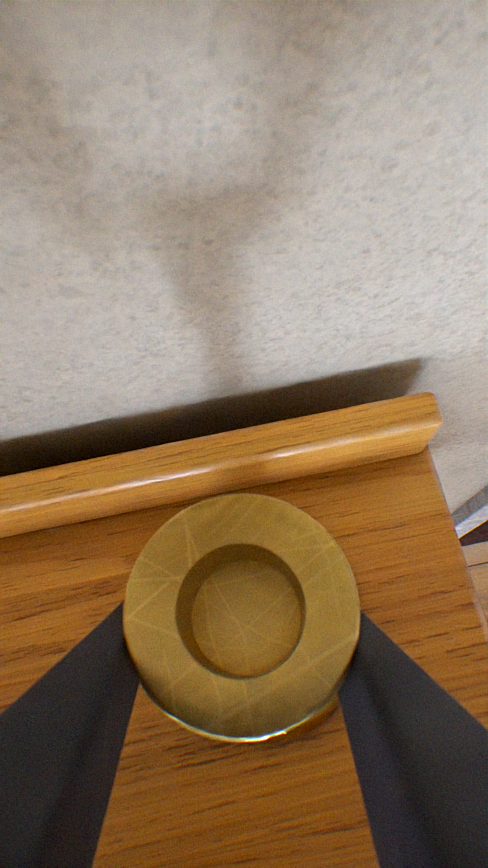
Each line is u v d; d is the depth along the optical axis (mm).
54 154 139
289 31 122
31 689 90
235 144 146
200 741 269
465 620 281
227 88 132
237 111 137
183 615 114
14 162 139
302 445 268
